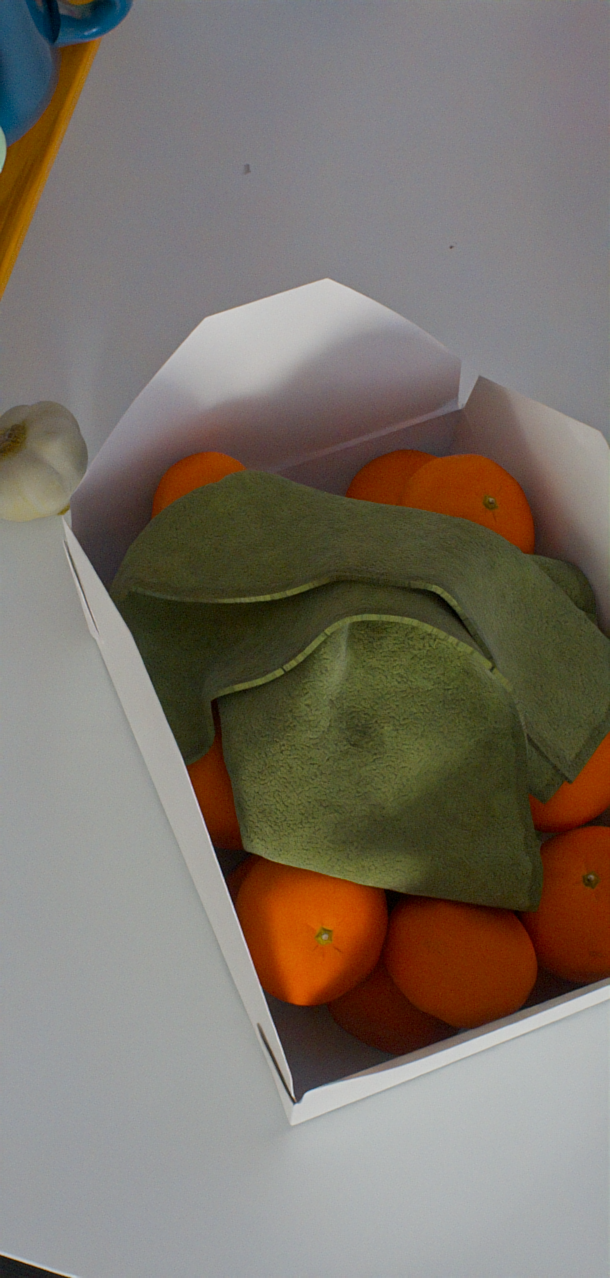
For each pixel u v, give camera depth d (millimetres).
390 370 1083
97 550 1088
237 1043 1072
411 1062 948
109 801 1106
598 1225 1056
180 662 1036
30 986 1073
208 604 1033
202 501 1031
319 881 987
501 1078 1076
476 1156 1063
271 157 1232
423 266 1217
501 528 1056
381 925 999
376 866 981
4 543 1146
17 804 1102
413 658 1005
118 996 1075
